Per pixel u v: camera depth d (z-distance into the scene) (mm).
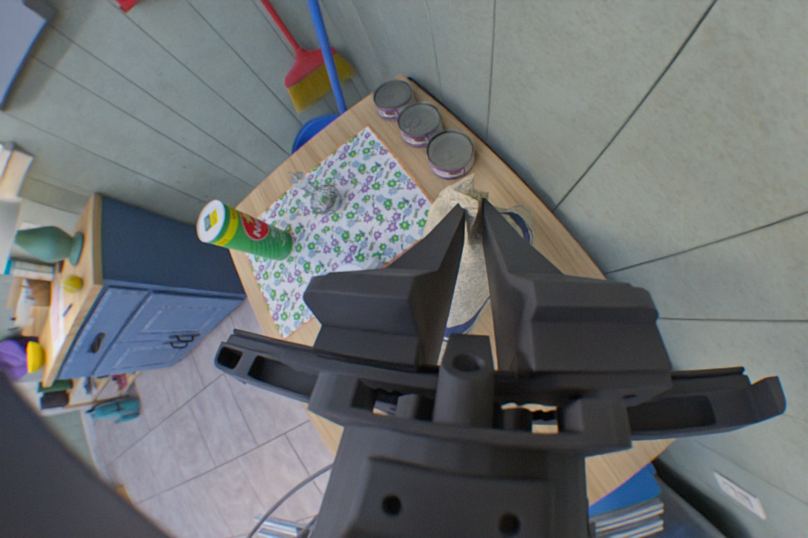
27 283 569
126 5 322
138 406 1357
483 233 110
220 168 981
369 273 60
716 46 89
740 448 212
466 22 288
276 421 1117
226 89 735
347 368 57
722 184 140
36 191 477
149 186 805
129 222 749
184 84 627
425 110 452
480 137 470
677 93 135
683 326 266
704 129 131
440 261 79
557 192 397
